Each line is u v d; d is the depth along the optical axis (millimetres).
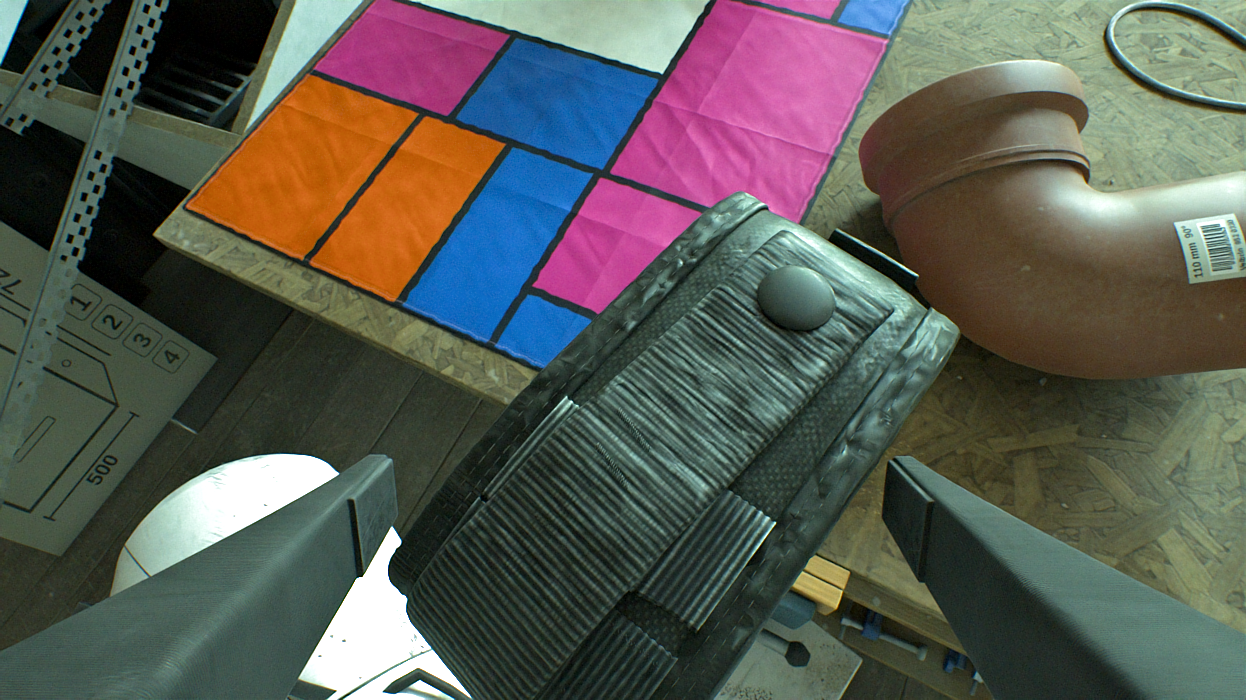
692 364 130
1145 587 86
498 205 566
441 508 128
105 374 1291
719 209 158
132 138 903
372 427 1338
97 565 1280
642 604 117
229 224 588
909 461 129
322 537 107
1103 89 551
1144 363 385
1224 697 67
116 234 1466
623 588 110
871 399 133
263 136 629
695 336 133
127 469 1348
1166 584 397
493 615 114
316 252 565
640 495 117
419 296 536
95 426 1294
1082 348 389
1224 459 422
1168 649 74
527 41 645
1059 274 380
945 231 414
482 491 127
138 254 1528
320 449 1330
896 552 420
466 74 635
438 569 119
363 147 610
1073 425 441
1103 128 535
